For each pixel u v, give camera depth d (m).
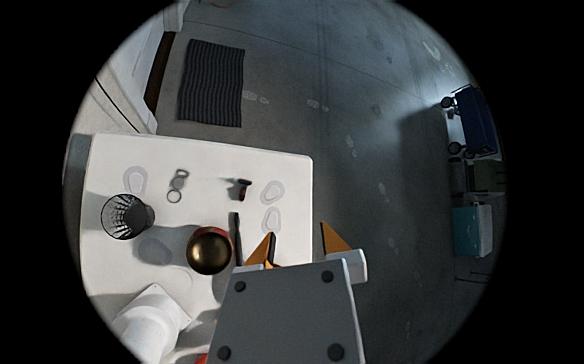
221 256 0.427
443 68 2.757
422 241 1.978
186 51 1.320
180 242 0.447
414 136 2.134
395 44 2.297
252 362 0.069
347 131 1.770
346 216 1.653
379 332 1.648
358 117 1.843
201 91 1.336
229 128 1.385
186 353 0.415
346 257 0.116
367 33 2.109
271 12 1.649
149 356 0.239
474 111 2.024
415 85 2.305
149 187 0.436
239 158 0.521
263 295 0.093
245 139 1.417
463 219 2.096
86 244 0.369
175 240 0.443
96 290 0.363
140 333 0.277
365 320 1.606
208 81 1.361
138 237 0.415
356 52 1.974
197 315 0.438
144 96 1.190
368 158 1.822
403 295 1.799
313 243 1.513
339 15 1.982
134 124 0.911
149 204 0.432
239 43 1.492
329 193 1.619
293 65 1.651
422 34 2.717
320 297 0.084
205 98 1.340
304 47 1.724
